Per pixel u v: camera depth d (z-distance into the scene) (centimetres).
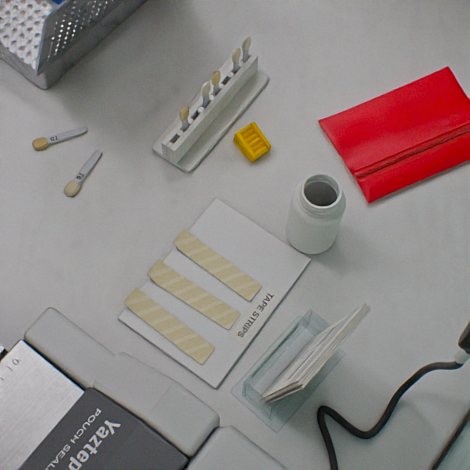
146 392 53.9
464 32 84.0
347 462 65.8
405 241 74.1
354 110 78.9
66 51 77.9
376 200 75.8
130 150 77.6
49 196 75.5
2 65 81.5
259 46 82.9
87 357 63.2
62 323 64.7
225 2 85.2
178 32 83.5
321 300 71.6
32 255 73.0
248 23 84.1
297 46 83.0
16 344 64.7
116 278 72.2
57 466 53.3
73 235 73.9
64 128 78.5
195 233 73.7
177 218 74.7
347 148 77.3
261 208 75.3
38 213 74.7
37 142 77.3
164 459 51.2
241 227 74.0
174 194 75.7
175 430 51.9
